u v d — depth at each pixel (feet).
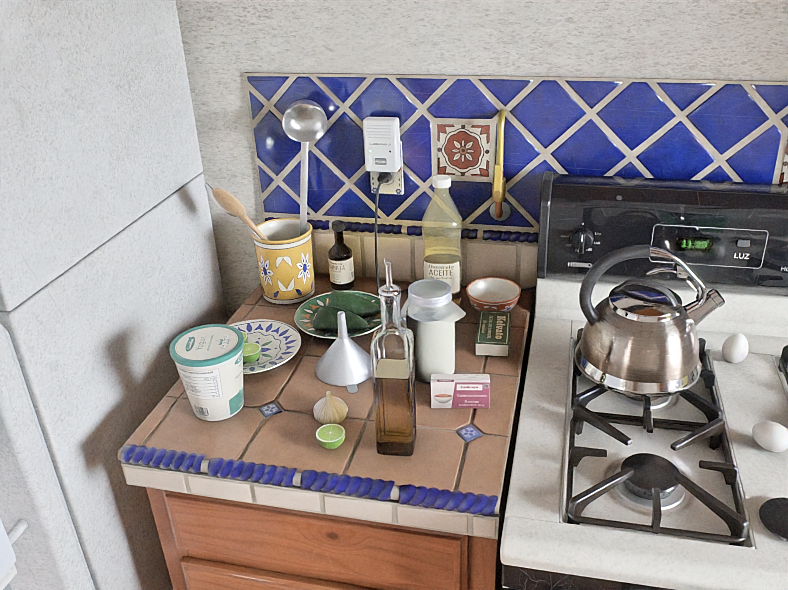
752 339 4.570
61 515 3.927
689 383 3.937
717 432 3.732
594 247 4.564
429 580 3.849
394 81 4.720
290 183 5.223
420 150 4.892
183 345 3.917
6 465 3.659
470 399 4.006
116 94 4.119
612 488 3.392
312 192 5.213
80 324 3.969
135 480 3.889
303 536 3.909
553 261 4.670
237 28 4.811
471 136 4.769
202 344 3.920
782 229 4.250
